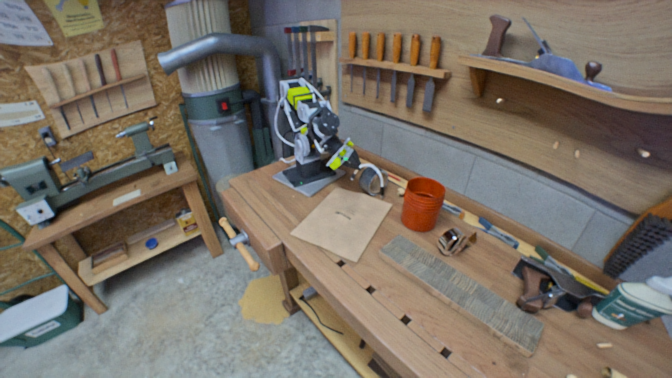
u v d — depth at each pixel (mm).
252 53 1228
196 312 1379
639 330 385
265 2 1345
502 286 544
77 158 1003
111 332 1183
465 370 397
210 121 1350
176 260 1717
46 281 1244
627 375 329
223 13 1161
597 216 519
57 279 1297
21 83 870
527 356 388
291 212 810
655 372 334
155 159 1325
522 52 535
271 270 737
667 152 364
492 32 528
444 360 420
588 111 457
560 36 442
